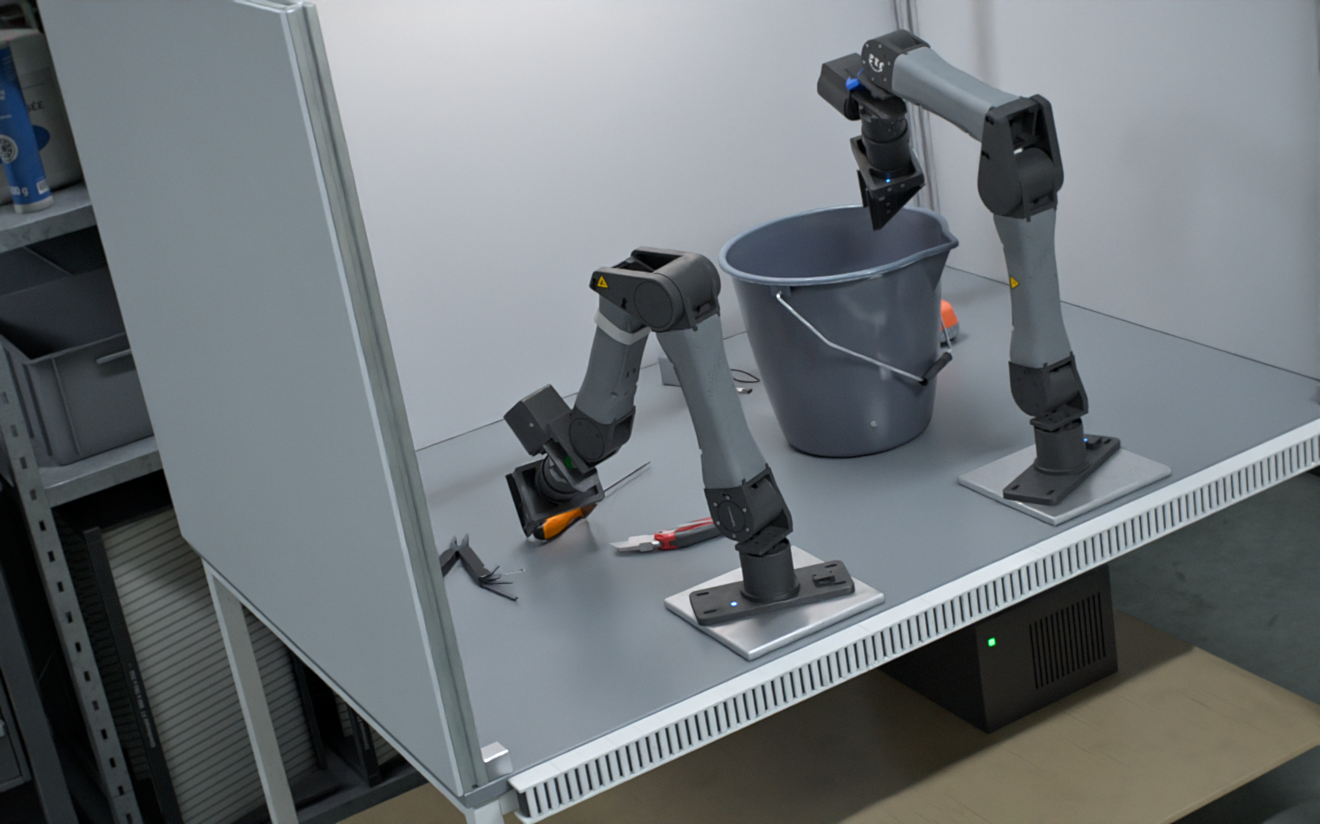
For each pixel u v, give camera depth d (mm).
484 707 2375
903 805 2960
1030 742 3055
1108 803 2883
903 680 3259
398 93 2970
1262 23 2704
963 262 3453
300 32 1915
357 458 2131
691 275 2366
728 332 3351
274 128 2020
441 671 2158
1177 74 2871
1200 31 2806
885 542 2591
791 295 2722
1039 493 2596
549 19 3058
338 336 2056
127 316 2824
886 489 2732
